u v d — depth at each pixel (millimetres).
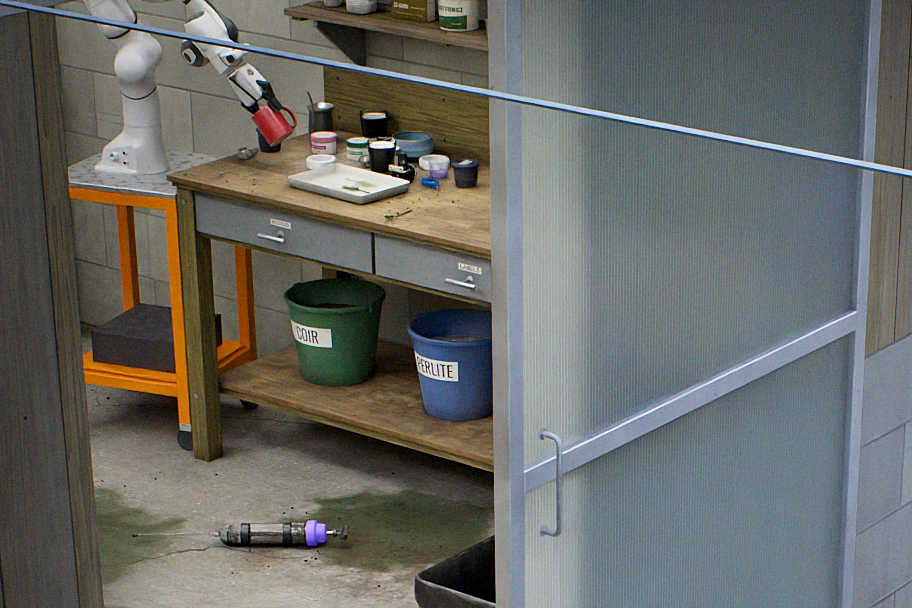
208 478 7570
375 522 7286
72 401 3895
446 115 7550
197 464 7670
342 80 7744
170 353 7726
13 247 3719
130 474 7591
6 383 3775
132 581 6896
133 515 7309
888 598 6343
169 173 7625
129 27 2160
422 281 6942
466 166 7212
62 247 3798
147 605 6759
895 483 6215
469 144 7536
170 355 7729
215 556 7054
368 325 7553
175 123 8263
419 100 7592
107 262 8683
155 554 7062
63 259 3806
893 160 5801
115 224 8595
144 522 7264
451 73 7517
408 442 7276
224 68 7311
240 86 7338
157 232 8487
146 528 7225
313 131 7630
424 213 7017
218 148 8187
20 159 3687
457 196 7174
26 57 3647
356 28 7617
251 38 7940
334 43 7564
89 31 8353
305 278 8156
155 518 7291
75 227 8719
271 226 7207
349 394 7547
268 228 7217
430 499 7446
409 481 7569
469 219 6970
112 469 7625
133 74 7426
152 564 7000
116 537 7165
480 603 5486
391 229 6905
